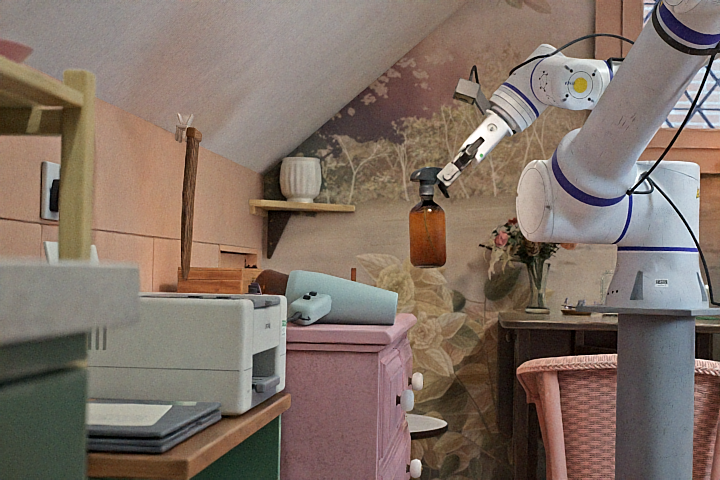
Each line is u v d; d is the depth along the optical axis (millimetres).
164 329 1703
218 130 3335
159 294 1925
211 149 3461
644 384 2645
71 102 1139
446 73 4297
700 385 3095
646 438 2640
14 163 1997
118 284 666
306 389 2212
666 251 2639
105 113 2480
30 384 604
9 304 510
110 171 2523
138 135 2726
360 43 3670
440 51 4301
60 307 573
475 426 4261
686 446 2654
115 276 660
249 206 4077
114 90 2461
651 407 2639
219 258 3608
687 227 2601
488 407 4259
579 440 3179
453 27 4299
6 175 1964
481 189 4279
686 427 2654
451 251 4282
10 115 1181
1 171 1943
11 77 993
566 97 2657
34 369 612
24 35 1938
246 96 3242
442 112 4295
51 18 1957
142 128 2757
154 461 1340
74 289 593
